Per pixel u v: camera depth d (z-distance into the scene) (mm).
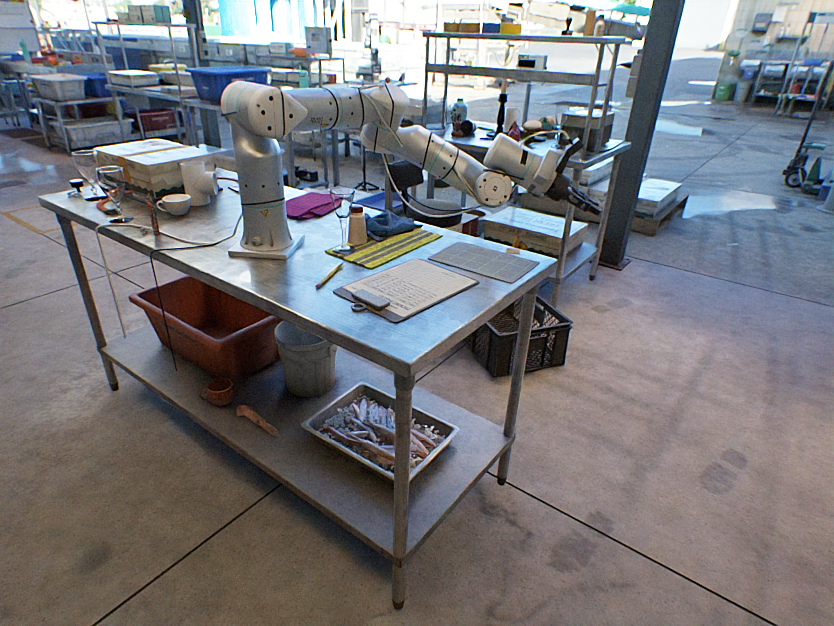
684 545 1754
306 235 1680
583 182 4551
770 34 11872
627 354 2775
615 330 2993
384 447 1730
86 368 2574
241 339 1964
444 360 2704
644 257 3954
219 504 1867
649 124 3312
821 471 2061
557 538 1769
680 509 1886
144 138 7085
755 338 2943
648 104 3274
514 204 5044
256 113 1285
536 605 1563
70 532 1754
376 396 1978
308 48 4286
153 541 1730
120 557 1676
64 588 1582
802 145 5638
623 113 10554
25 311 3058
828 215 4935
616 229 3680
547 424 2276
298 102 1353
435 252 1575
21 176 5611
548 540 1762
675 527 1817
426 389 2478
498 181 1524
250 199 1460
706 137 8379
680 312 3197
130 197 1976
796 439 2220
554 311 2671
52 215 4536
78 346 2744
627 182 3520
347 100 1452
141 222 1757
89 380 2490
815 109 5494
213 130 6190
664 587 1621
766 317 3160
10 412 2278
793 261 3936
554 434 2221
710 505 1904
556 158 1504
